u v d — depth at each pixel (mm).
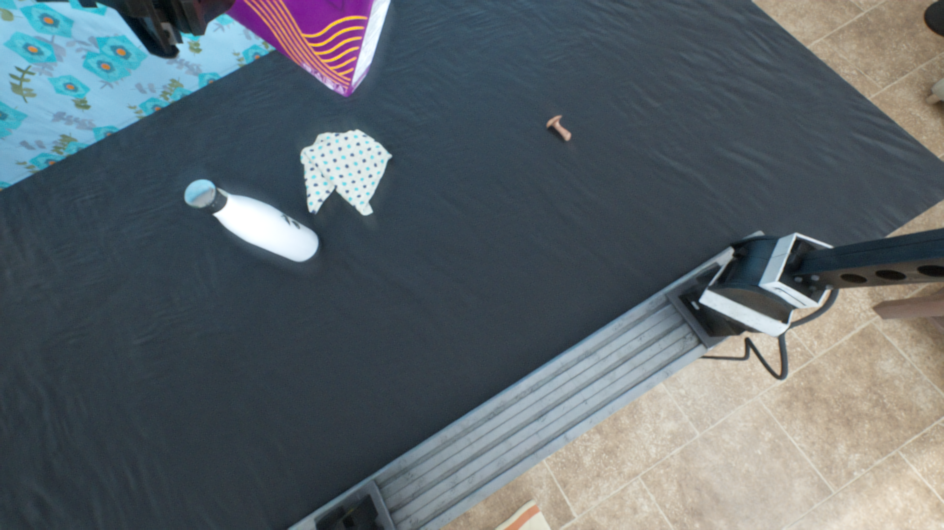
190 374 646
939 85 1538
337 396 614
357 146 723
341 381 621
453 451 539
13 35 607
